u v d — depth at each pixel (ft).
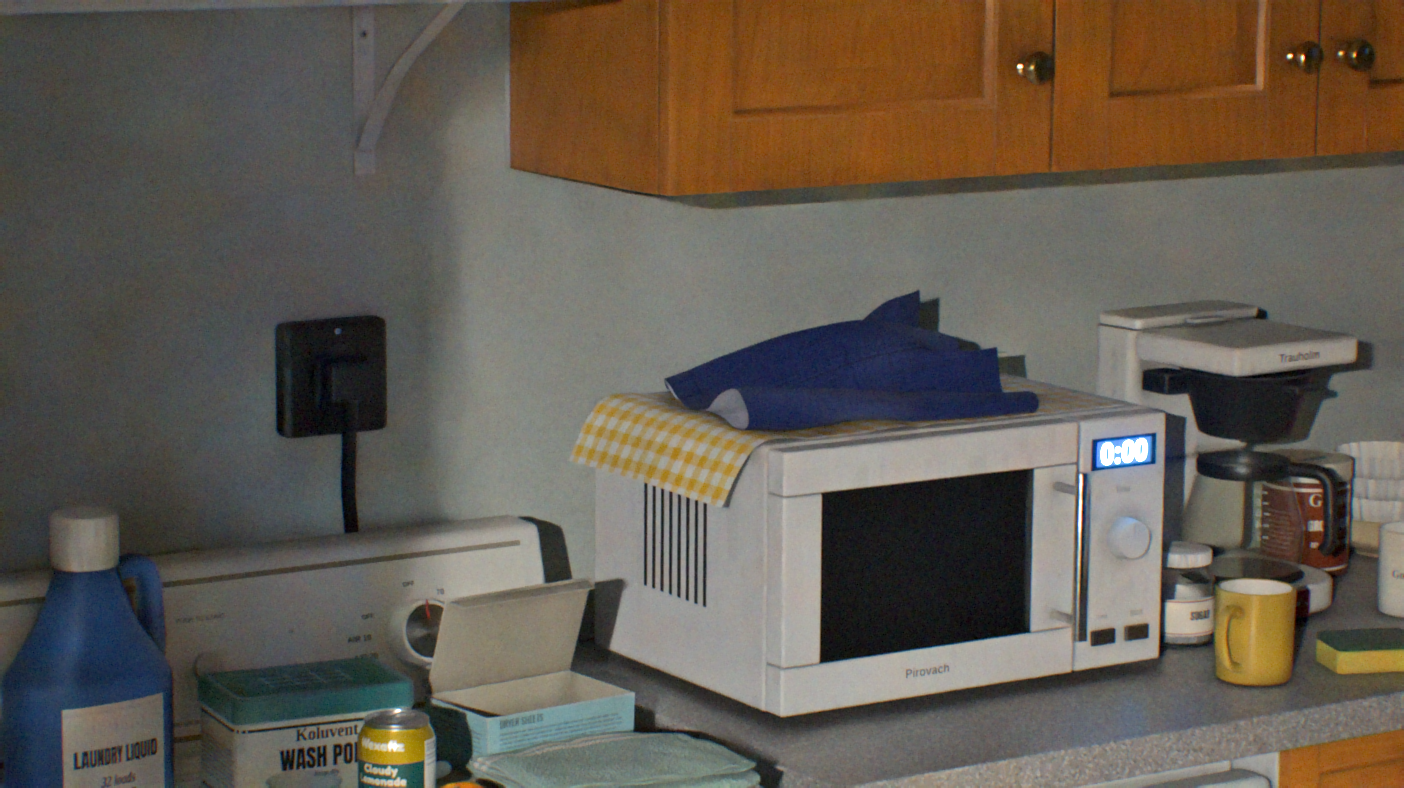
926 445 11.324
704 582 11.492
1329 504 12.731
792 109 11.315
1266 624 11.753
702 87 11.099
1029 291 13.254
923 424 11.493
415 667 11.228
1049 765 10.971
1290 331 12.845
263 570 11.004
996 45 11.694
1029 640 11.667
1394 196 14.178
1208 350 12.529
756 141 11.238
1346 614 12.871
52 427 11.227
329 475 11.783
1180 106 12.150
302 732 10.184
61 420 11.240
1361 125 12.608
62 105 11.090
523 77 11.799
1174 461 13.068
